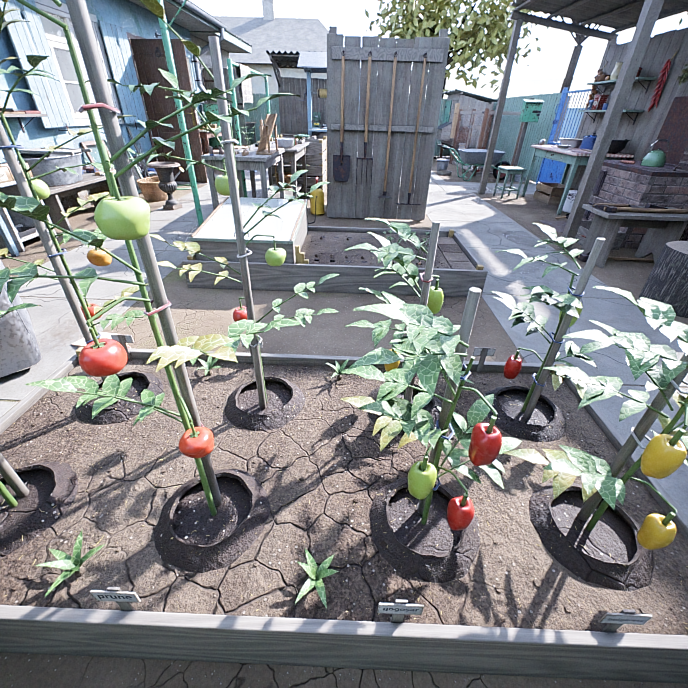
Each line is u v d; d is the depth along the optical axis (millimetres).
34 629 775
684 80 3742
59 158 3477
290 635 753
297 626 752
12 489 1035
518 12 4804
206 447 713
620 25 4737
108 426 1252
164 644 802
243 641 779
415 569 873
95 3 4639
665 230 3153
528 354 1997
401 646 769
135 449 1172
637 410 748
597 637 749
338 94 3717
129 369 1526
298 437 1232
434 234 967
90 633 779
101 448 1172
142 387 1424
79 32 455
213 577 858
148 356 1578
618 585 859
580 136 5519
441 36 3483
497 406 1340
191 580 852
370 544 933
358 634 744
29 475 1076
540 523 978
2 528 940
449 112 9745
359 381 1496
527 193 6198
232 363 1580
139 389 1414
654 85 4177
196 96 535
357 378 1512
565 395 1453
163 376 1492
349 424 1289
